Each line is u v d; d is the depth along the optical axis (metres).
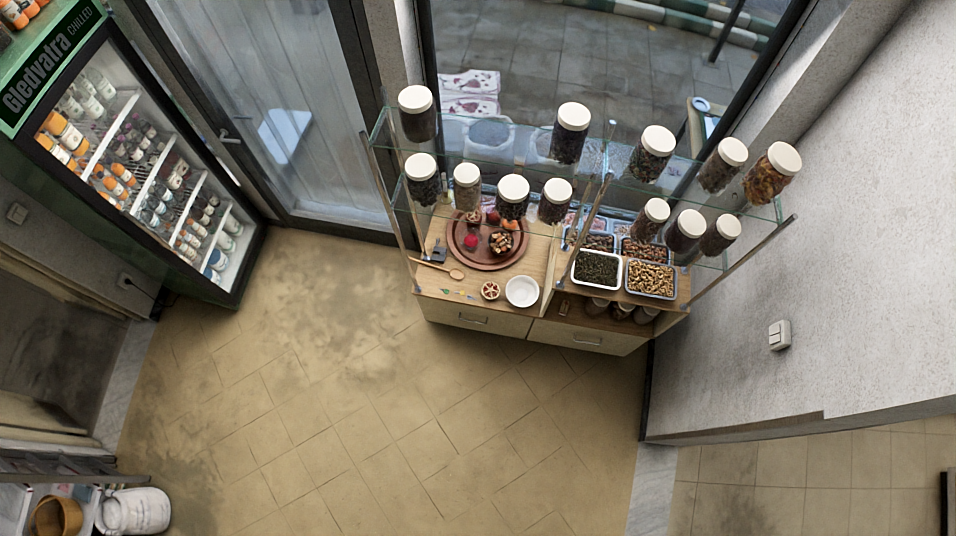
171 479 2.140
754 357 1.323
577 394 2.389
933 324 0.616
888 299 0.759
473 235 2.164
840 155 0.995
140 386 2.369
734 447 2.223
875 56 0.836
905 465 2.067
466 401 2.381
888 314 0.751
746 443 2.228
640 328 2.001
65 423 2.070
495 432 2.310
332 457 2.244
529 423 2.328
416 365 2.465
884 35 0.793
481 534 2.080
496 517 2.118
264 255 2.753
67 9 1.003
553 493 2.167
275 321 2.568
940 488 1.965
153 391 2.360
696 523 2.057
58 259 1.708
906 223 0.728
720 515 2.065
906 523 1.904
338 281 2.676
